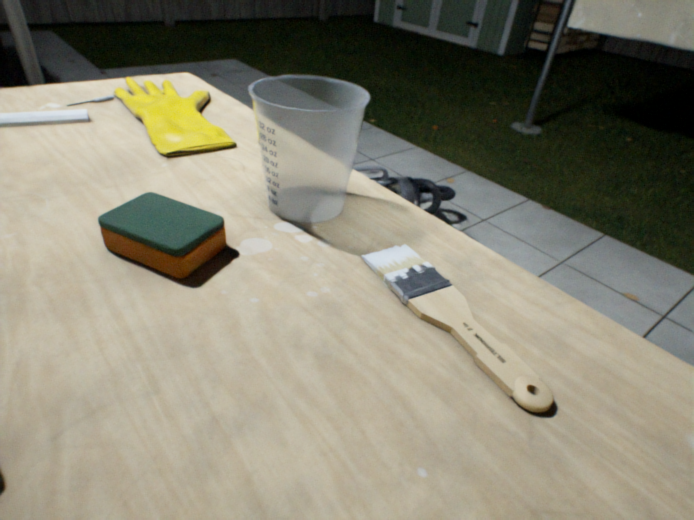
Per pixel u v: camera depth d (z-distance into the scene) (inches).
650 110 153.10
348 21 255.64
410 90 152.98
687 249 81.31
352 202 20.47
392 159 103.83
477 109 141.08
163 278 15.14
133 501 9.36
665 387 13.01
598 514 9.91
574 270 72.91
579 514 9.88
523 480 10.38
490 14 211.80
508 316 14.94
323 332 13.67
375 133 116.68
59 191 19.20
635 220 88.83
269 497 9.62
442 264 17.07
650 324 63.56
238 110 29.31
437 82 164.36
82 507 9.21
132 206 16.31
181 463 10.07
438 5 230.72
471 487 10.15
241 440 10.62
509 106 146.32
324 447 10.64
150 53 163.32
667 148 124.28
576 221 86.39
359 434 10.98
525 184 98.63
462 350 13.52
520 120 135.24
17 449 10.08
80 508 9.19
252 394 11.67
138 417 10.90
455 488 10.10
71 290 14.32
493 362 12.81
